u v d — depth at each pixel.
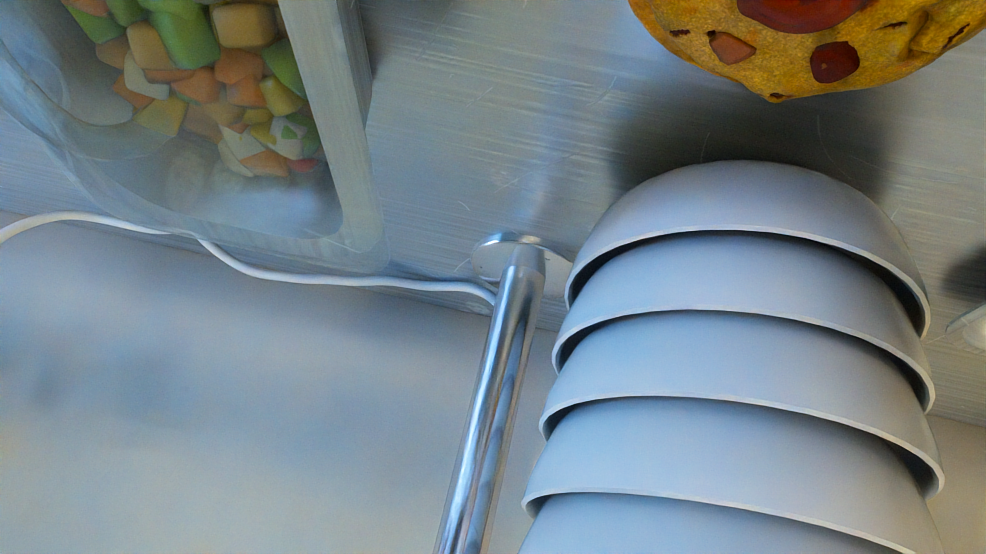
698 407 0.212
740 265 0.227
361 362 0.450
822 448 0.201
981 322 0.335
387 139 0.318
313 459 0.421
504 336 0.359
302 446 0.424
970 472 0.442
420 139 0.312
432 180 0.339
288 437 0.426
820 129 0.257
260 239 0.287
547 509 0.236
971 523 0.428
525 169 0.315
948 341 0.369
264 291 0.468
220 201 0.285
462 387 0.447
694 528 0.193
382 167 0.338
